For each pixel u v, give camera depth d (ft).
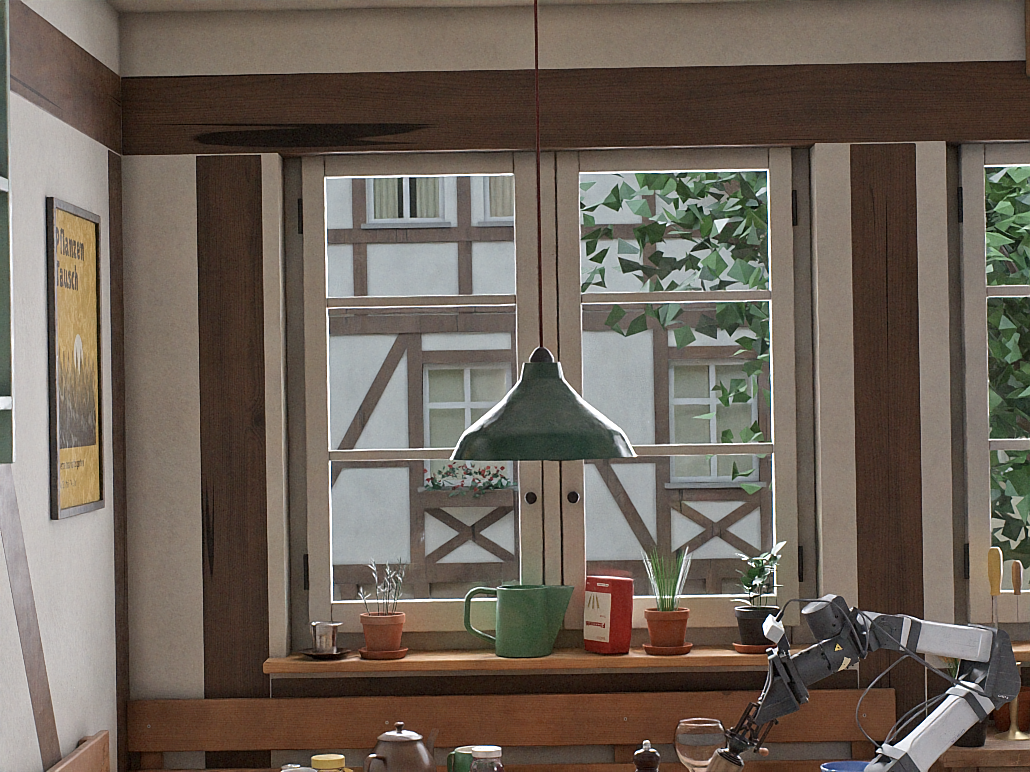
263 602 15.856
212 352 15.870
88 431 14.438
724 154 16.041
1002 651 12.315
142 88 15.887
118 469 15.557
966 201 16.021
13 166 12.587
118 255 15.691
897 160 15.833
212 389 15.869
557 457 12.655
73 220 14.078
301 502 16.191
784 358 16.026
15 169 12.635
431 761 14.099
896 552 15.815
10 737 12.291
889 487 15.819
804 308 16.165
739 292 16.052
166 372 15.878
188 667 15.863
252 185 15.875
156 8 15.724
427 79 15.868
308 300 16.062
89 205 14.721
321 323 16.060
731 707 15.674
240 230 15.874
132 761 15.862
